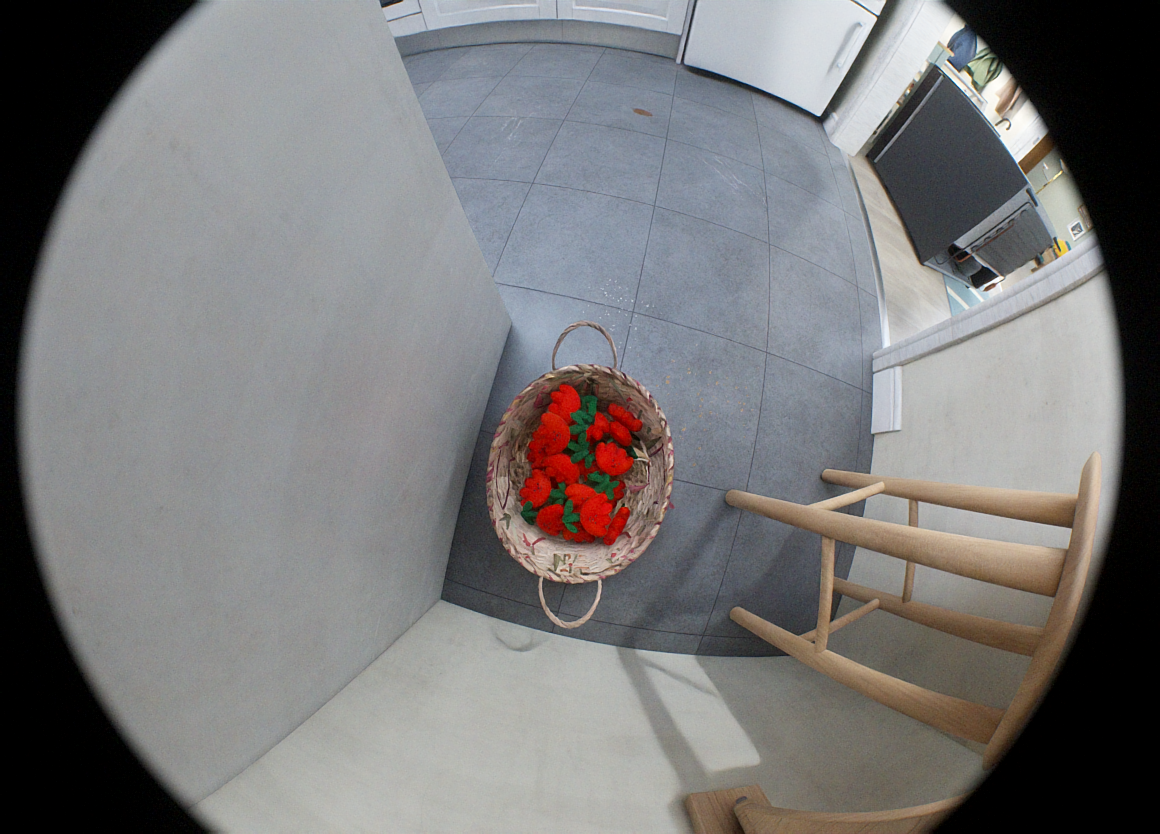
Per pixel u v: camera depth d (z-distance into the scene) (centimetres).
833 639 53.2
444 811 13.7
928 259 65.0
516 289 68.9
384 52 11.9
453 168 75.3
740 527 61.0
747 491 62.0
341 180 15.8
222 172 7.3
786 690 41.0
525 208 72.2
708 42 66.1
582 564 52.4
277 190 11.4
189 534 9.7
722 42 63.8
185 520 9.5
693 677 47.8
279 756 10.7
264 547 16.2
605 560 52.2
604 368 53.1
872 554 52.8
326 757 14.2
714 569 59.8
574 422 57.2
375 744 19.2
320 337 19.5
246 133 7.3
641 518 58.0
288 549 18.8
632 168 74.1
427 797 14.9
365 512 29.9
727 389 65.1
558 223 71.4
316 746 14.8
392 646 38.4
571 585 60.0
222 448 12.5
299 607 19.7
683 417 64.4
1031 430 17.0
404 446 36.2
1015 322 20.5
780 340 66.6
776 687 42.5
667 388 65.3
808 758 21.1
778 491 61.8
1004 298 22.2
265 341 14.6
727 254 69.9
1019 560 6.8
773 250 70.2
